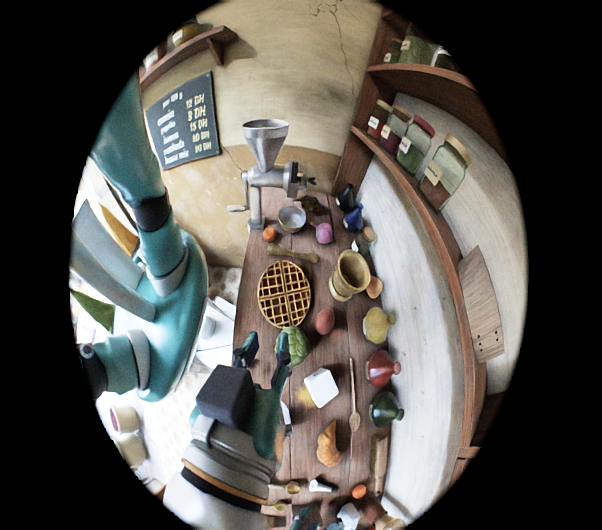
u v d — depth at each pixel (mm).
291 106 367
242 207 466
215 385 61
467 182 101
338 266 374
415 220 305
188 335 244
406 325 331
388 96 251
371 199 550
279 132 245
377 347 398
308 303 414
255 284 433
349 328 417
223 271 1306
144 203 130
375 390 332
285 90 311
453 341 151
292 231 513
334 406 307
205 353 822
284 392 312
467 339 68
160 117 194
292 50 178
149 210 145
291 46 164
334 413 297
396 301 392
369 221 578
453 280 107
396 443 208
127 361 92
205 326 749
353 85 270
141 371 123
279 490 154
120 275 152
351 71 224
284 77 267
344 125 419
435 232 141
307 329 399
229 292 1227
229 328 895
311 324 407
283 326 368
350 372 359
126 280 179
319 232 501
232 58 161
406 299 345
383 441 206
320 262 508
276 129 235
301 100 347
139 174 70
